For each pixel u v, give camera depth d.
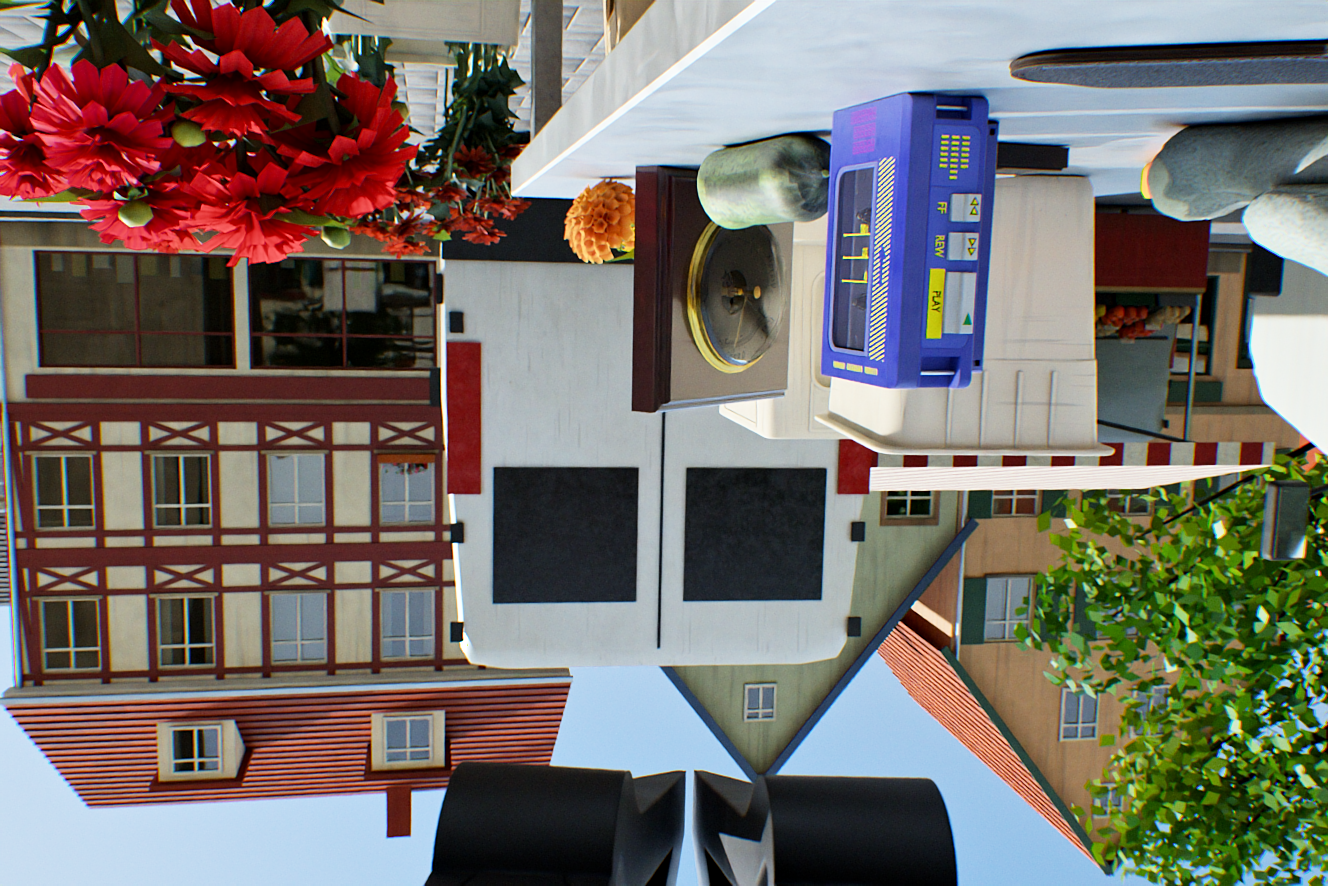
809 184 0.762
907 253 0.594
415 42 1.804
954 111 0.601
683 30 0.520
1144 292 11.738
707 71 0.535
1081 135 0.762
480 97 1.629
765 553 5.908
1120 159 0.918
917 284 0.598
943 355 0.607
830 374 0.671
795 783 0.141
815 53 0.486
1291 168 0.641
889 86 0.570
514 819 0.137
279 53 0.743
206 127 0.741
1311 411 6.014
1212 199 0.695
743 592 5.923
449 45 1.798
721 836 0.175
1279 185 0.638
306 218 0.818
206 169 0.850
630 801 0.147
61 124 0.742
